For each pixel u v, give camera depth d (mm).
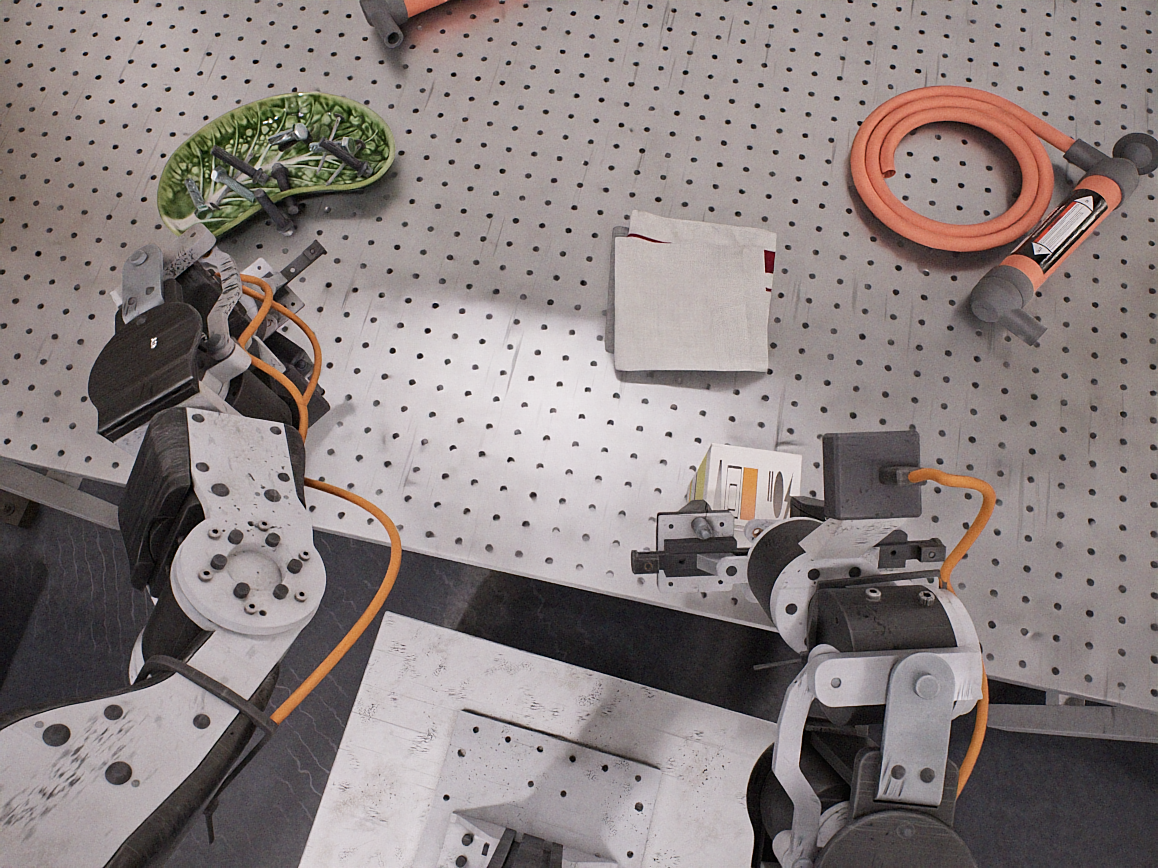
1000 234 698
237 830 1239
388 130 739
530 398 682
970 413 674
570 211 739
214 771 259
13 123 777
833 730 365
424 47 800
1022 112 744
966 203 737
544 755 819
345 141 728
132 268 430
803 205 738
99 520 1288
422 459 666
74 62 799
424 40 802
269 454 362
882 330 698
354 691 1301
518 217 737
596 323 703
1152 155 716
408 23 809
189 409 355
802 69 786
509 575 1357
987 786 1247
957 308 704
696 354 676
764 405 678
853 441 322
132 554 359
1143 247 721
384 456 667
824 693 297
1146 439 665
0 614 1345
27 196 751
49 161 762
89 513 1259
